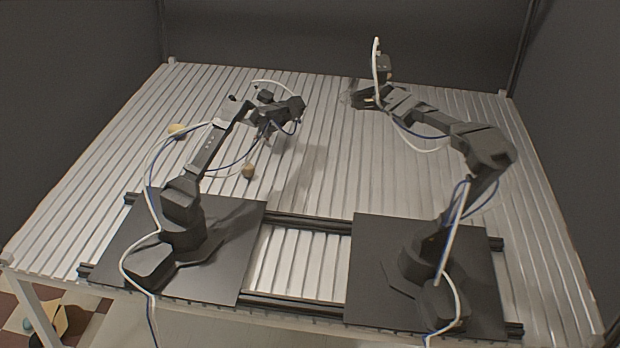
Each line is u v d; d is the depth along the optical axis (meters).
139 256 1.118
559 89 1.543
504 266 1.253
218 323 1.867
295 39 2.067
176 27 2.109
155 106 1.870
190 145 1.659
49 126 1.389
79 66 1.511
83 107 1.570
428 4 1.892
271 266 1.231
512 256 1.283
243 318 1.150
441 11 1.900
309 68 2.140
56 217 1.337
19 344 1.958
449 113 1.932
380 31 1.990
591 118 1.297
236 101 1.284
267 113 1.376
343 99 1.968
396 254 1.219
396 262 1.197
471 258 1.226
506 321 1.107
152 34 2.041
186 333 1.820
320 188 1.497
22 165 1.279
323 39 2.049
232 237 1.259
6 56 1.154
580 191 1.322
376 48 1.204
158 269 1.105
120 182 1.480
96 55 1.608
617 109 1.154
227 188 1.478
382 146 1.701
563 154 1.467
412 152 1.676
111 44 1.701
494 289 1.142
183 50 2.173
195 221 1.184
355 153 1.657
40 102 1.329
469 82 2.064
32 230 1.288
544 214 1.430
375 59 1.202
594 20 1.313
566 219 1.392
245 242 1.246
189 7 2.044
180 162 1.577
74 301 2.175
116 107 1.806
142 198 1.369
